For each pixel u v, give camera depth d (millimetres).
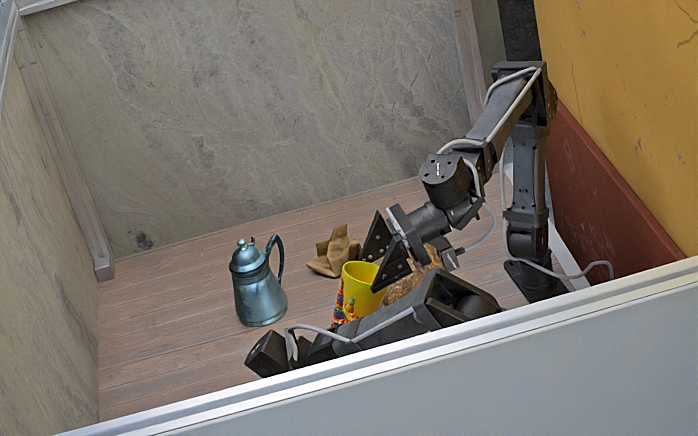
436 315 1713
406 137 2645
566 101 2520
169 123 2531
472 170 1884
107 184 2579
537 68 2040
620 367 1168
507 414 1173
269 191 2656
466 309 1742
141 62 2451
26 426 1704
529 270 2219
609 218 2369
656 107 1954
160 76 2474
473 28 2495
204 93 2510
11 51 2142
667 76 1858
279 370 1880
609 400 1188
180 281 2543
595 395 1181
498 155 1966
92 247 2606
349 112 2591
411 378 1128
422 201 2605
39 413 1798
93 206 2585
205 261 2588
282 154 2615
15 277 1890
